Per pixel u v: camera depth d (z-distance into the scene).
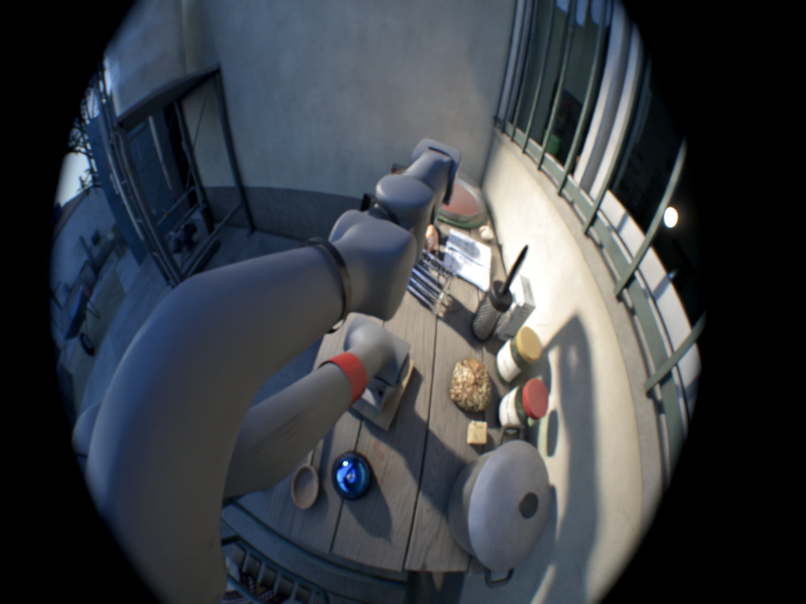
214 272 0.050
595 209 0.205
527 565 0.158
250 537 0.553
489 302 0.433
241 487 0.069
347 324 0.508
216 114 1.106
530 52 0.353
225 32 0.647
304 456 0.111
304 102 1.036
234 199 1.702
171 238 1.295
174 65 0.479
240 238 1.825
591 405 0.191
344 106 1.025
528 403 0.284
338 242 0.125
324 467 0.321
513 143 0.595
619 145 0.116
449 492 0.299
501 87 0.648
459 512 0.232
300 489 0.285
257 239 1.819
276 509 0.255
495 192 0.863
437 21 0.603
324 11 0.645
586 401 0.207
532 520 0.160
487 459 0.256
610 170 0.151
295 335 0.071
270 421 0.096
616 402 0.132
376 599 0.465
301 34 0.740
